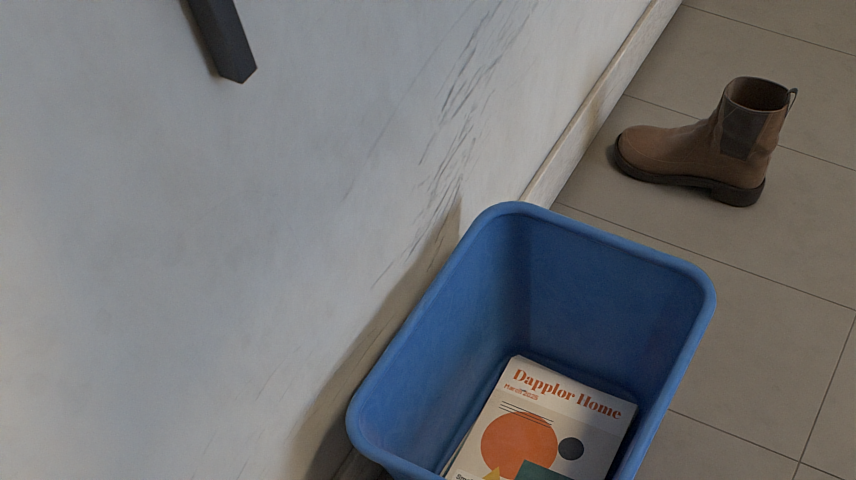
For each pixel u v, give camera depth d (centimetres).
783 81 137.7
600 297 96.0
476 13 77.5
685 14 146.0
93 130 42.8
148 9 43.1
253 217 58.7
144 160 46.9
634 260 88.6
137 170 46.7
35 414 47.3
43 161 40.9
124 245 48.2
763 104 114.3
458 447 103.9
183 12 45.2
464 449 102.7
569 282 96.4
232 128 52.7
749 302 115.9
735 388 109.2
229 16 45.7
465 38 77.6
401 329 81.9
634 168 125.6
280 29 53.0
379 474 102.7
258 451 73.6
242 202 56.8
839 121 133.2
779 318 114.6
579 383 107.4
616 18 119.0
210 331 59.6
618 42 125.1
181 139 48.9
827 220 123.1
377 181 73.3
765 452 104.6
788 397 108.5
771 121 108.9
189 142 49.6
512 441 103.2
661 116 133.7
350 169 68.2
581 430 104.0
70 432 50.5
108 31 41.5
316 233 67.4
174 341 56.2
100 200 45.1
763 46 141.9
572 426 104.3
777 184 126.6
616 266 90.6
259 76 53.0
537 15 91.4
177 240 52.3
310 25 55.6
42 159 40.8
